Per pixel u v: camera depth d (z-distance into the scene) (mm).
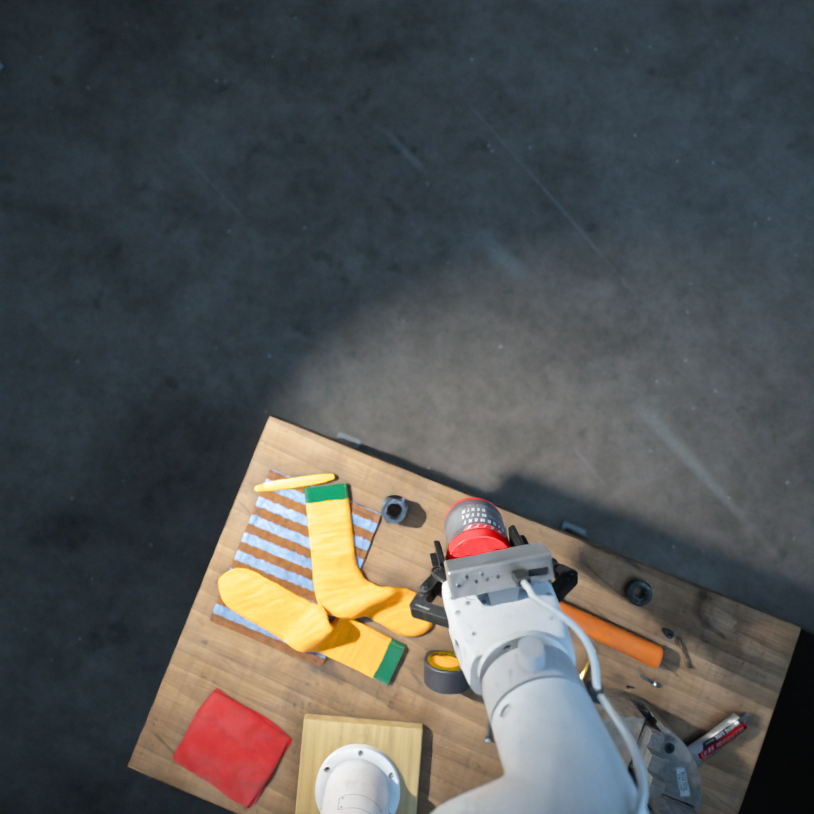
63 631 1532
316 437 777
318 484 772
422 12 1673
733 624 758
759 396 1583
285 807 739
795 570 1546
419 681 752
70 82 1655
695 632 757
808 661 1296
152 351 1592
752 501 1560
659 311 1602
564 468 1567
